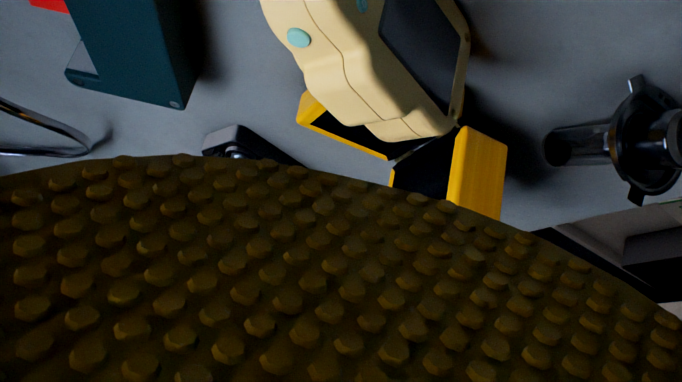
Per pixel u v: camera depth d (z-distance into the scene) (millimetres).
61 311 58
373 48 199
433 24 232
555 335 70
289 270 71
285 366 57
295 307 65
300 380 57
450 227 88
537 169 344
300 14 191
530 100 294
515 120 310
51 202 72
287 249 75
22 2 312
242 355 57
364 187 92
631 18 239
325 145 371
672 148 246
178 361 56
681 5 228
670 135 246
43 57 353
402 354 62
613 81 271
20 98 401
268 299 66
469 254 82
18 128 441
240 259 70
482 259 81
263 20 285
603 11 239
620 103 282
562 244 1371
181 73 303
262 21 286
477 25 259
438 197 285
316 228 80
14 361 52
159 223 73
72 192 75
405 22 216
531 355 66
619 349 71
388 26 208
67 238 67
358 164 382
